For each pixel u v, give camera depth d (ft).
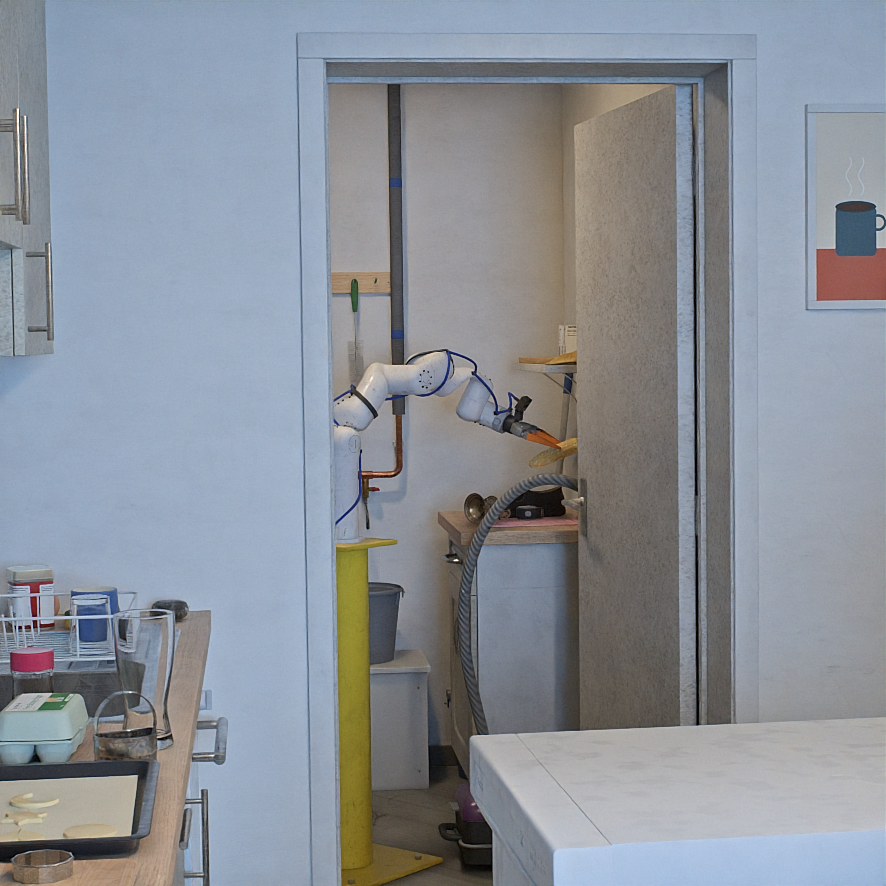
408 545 20.626
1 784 7.425
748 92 12.461
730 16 12.462
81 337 12.140
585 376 15.833
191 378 12.226
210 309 12.215
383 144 20.368
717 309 12.887
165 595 12.282
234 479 12.288
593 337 15.569
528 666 17.562
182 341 12.207
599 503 15.514
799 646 12.737
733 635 12.686
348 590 16.476
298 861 12.464
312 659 12.363
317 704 12.383
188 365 12.219
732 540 12.651
